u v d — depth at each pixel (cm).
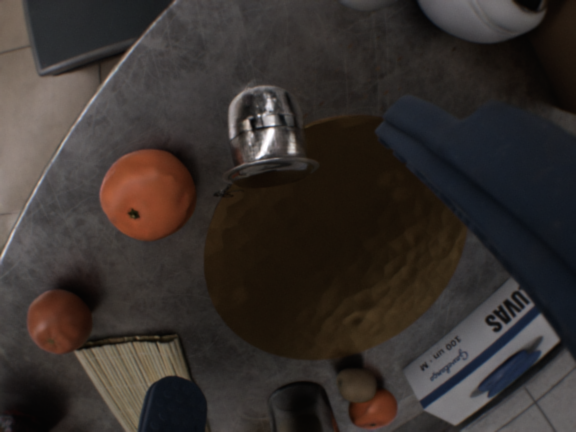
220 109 23.8
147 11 65.5
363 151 26.3
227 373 39.3
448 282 35.8
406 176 28.0
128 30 67.2
